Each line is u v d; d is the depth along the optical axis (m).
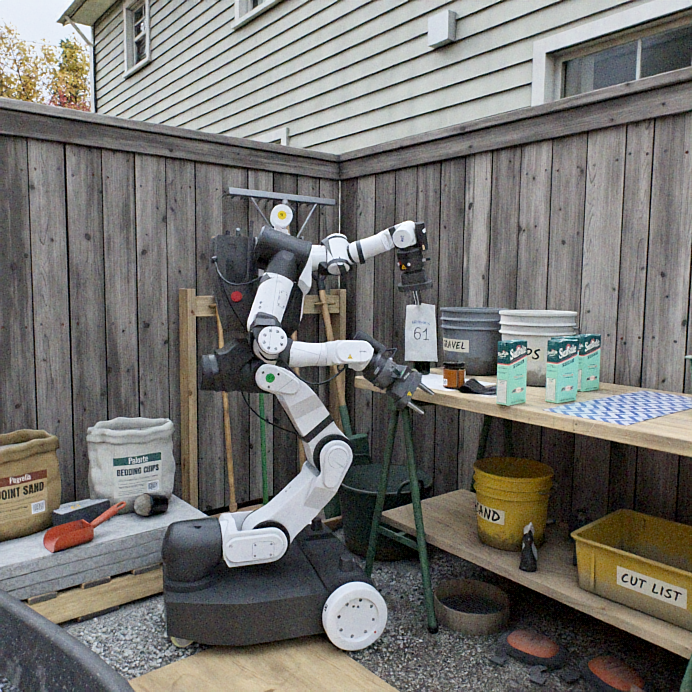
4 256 2.386
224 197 2.929
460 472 2.775
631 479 2.165
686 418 1.580
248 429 3.107
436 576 2.455
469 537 2.082
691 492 2.014
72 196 2.518
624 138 2.124
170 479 2.511
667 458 2.067
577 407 1.699
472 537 2.082
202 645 1.977
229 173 2.935
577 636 2.040
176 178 2.779
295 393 2.021
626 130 2.119
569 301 2.316
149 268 2.735
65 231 2.514
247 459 3.117
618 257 2.162
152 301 2.755
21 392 2.460
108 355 2.656
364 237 3.199
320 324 3.327
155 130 2.672
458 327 2.285
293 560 2.180
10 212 2.386
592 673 1.807
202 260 2.886
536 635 1.962
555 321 2.020
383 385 1.820
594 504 2.278
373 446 3.227
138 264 2.704
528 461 2.138
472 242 2.657
